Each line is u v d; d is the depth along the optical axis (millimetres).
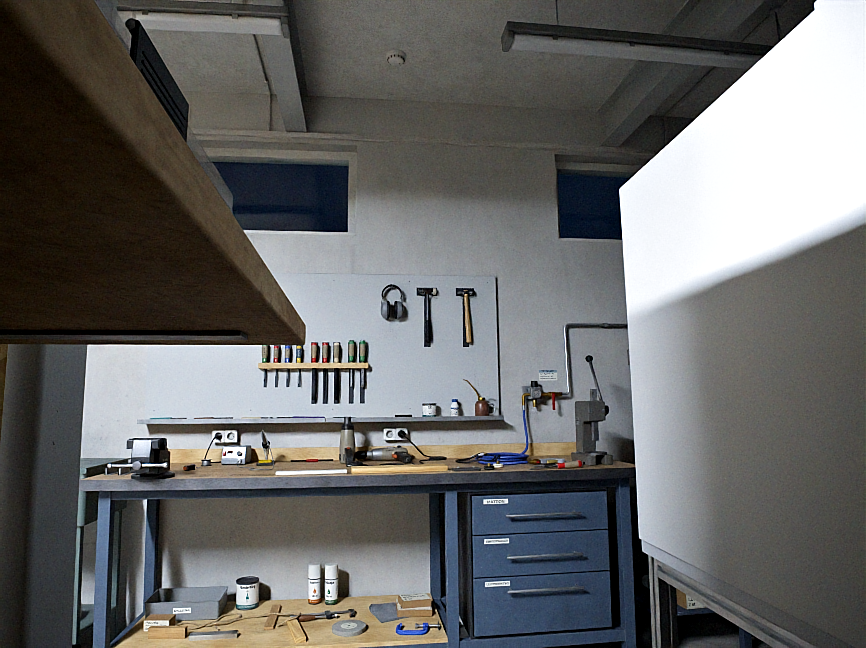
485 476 2469
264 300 322
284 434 3082
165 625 2489
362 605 2836
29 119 115
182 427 3022
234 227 238
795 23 2711
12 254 216
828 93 743
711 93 3365
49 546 582
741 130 934
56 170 140
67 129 119
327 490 2447
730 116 964
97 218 177
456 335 3243
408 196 3355
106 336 441
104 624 2259
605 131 3575
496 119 3494
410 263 3300
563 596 2496
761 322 888
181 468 2695
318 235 3257
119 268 242
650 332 1267
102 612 2265
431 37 2839
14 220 177
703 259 1053
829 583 739
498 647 2441
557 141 3524
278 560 2988
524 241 3405
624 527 2577
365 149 3364
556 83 3265
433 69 3118
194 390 3027
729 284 973
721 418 995
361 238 3286
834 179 736
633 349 1354
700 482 1060
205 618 2629
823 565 750
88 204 165
